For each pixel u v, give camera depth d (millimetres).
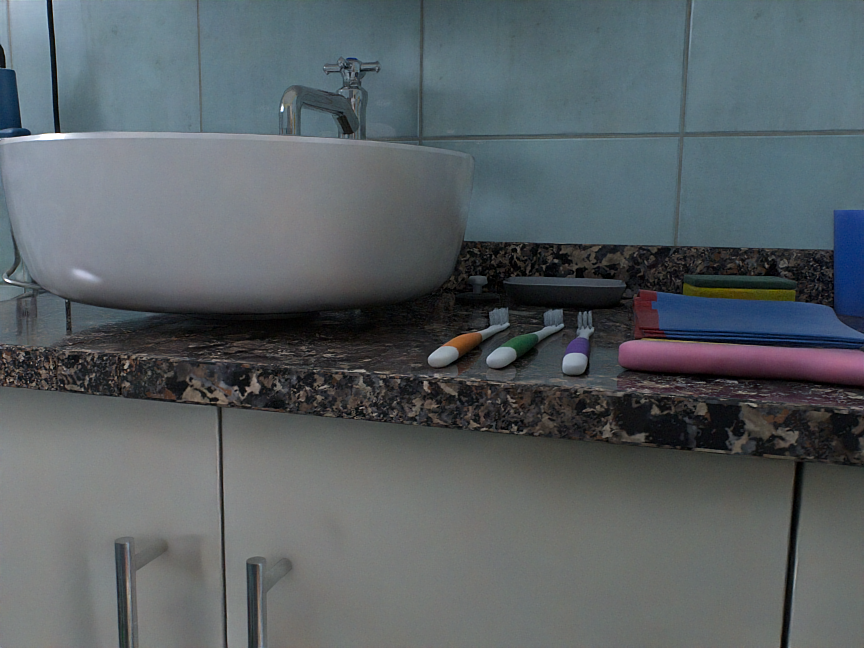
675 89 844
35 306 724
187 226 508
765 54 814
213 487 511
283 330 599
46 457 547
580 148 880
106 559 544
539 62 881
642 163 863
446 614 475
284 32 963
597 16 857
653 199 865
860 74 792
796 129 815
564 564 449
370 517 481
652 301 702
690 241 860
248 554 510
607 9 853
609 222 882
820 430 382
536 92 886
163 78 1019
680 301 697
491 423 430
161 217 507
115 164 503
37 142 524
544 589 455
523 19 879
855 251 724
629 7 846
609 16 853
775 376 435
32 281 1073
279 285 534
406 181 560
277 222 516
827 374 420
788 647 421
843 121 802
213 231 510
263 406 469
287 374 462
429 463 465
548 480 445
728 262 838
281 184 510
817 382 435
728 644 429
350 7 935
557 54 874
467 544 465
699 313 669
